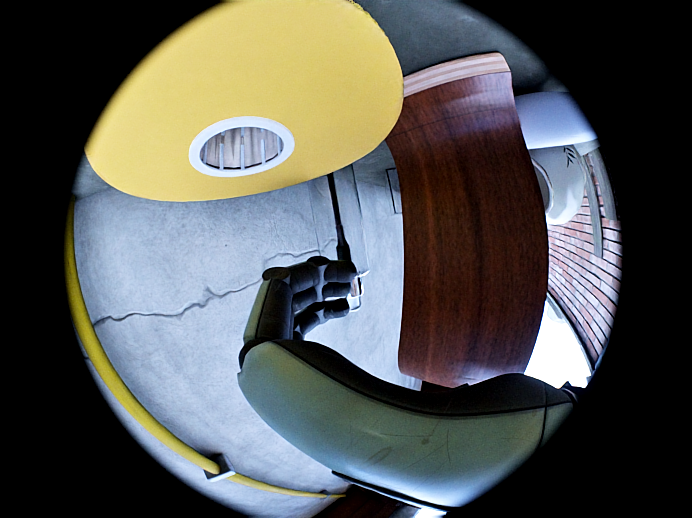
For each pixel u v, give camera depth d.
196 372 0.093
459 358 0.076
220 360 0.117
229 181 0.079
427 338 0.094
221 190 0.086
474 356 0.069
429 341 0.093
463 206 0.081
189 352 0.094
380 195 0.373
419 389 0.866
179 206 0.098
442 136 0.078
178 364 0.081
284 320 0.056
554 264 0.788
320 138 0.062
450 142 0.077
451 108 0.059
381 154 0.178
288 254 0.193
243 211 0.151
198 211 0.114
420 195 0.101
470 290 0.077
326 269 0.095
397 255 0.431
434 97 0.056
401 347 0.107
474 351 0.069
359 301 0.176
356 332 0.289
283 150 0.064
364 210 0.318
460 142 0.073
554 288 0.754
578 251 0.374
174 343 0.084
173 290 0.093
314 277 0.090
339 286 0.107
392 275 0.405
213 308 0.122
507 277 0.061
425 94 0.056
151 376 0.051
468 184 0.077
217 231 0.130
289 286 0.077
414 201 0.104
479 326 0.070
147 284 0.073
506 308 0.059
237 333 0.138
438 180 0.091
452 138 0.074
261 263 0.166
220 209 0.131
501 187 0.062
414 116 0.075
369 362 0.324
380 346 0.361
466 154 0.073
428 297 0.097
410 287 0.106
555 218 0.062
